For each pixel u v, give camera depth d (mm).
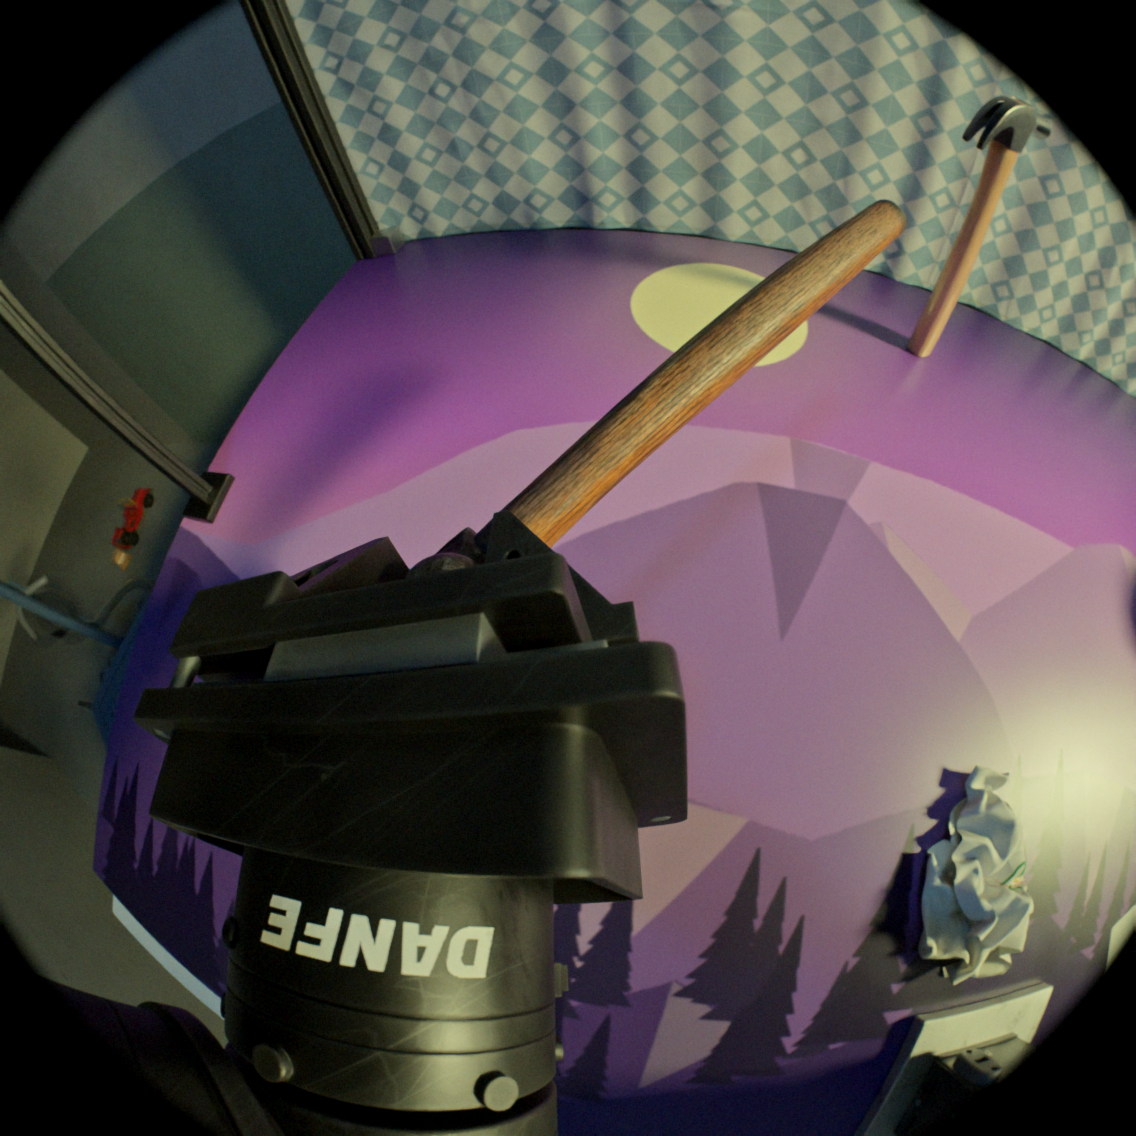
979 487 332
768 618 318
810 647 305
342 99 361
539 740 52
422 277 546
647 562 345
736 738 289
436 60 318
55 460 1665
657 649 53
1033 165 204
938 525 325
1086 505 305
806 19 194
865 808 255
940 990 178
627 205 507
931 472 345
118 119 292
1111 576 270
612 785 63
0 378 1095
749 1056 190
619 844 60
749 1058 189
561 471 139
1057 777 222
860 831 249
